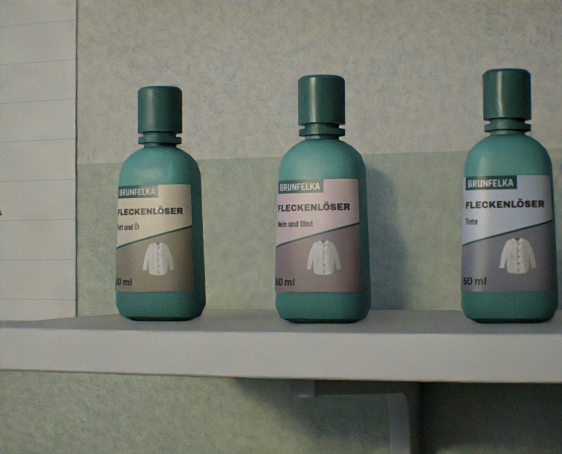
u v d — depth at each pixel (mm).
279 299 616
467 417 758
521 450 747
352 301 604
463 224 599
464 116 763
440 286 765
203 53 818
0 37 865
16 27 861
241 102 809
